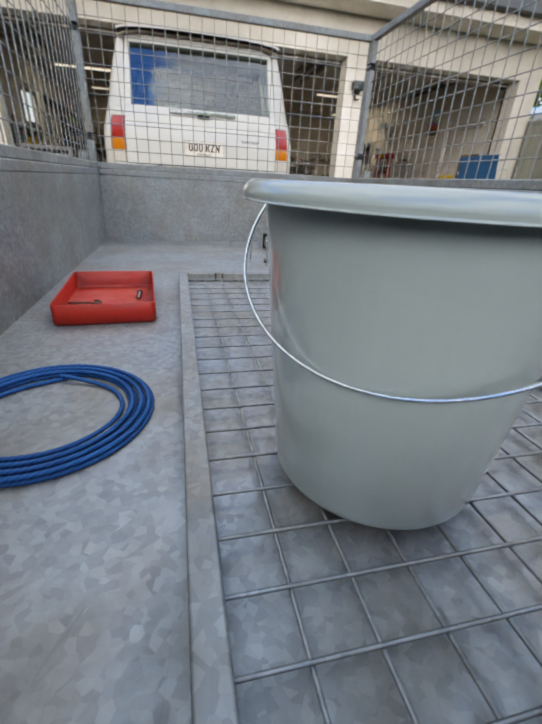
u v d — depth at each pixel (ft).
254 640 0.833
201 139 11.308
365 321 0.754
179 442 1.440
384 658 0.814
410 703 0.718
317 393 0.915
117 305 2.480
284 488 1.252
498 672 0.802
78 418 1.545
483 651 0.837
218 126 11.325
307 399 0.952
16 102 20.760
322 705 0.706
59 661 0.778
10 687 0.735
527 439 1.532
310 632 0.854
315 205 0.654
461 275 0.654
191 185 5.743
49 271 3.175
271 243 0.929
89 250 4.616
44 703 0.715
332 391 0.879
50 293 3.084
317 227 0.740
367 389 0.824
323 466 1.007
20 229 2.638
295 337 0.912
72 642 0.810
